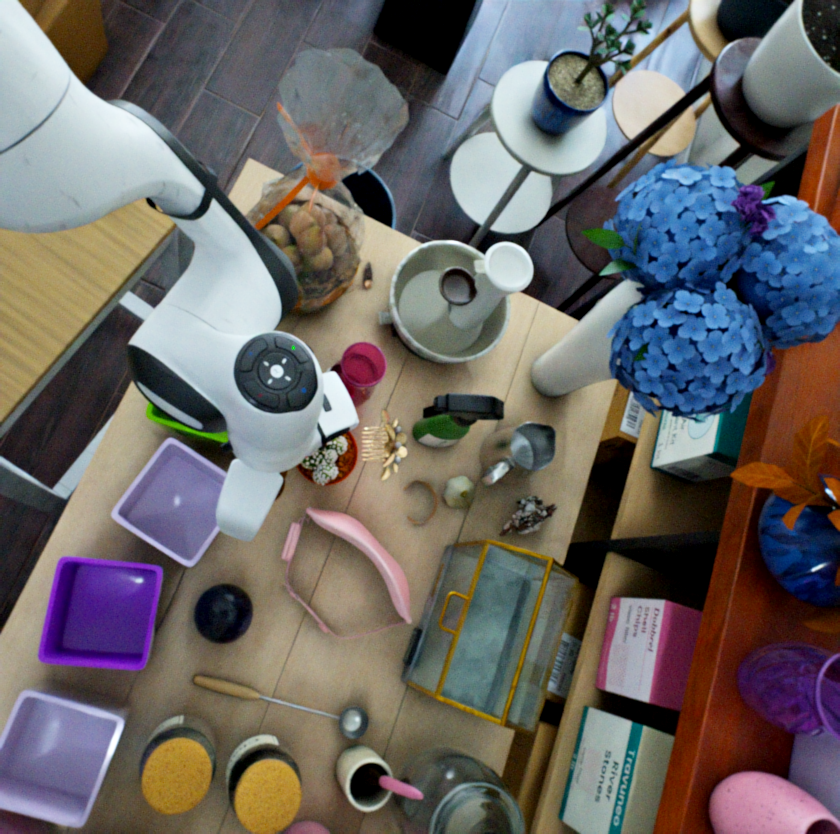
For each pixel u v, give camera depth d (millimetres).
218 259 661
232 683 976
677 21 1901
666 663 962
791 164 1115
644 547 1043
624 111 2104
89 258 1023
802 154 1090
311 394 620
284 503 1059
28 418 1679
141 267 1064
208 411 634
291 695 1006
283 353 613
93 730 920
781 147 1358
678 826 740
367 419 1121
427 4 2000
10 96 421
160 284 1829
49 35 1605
